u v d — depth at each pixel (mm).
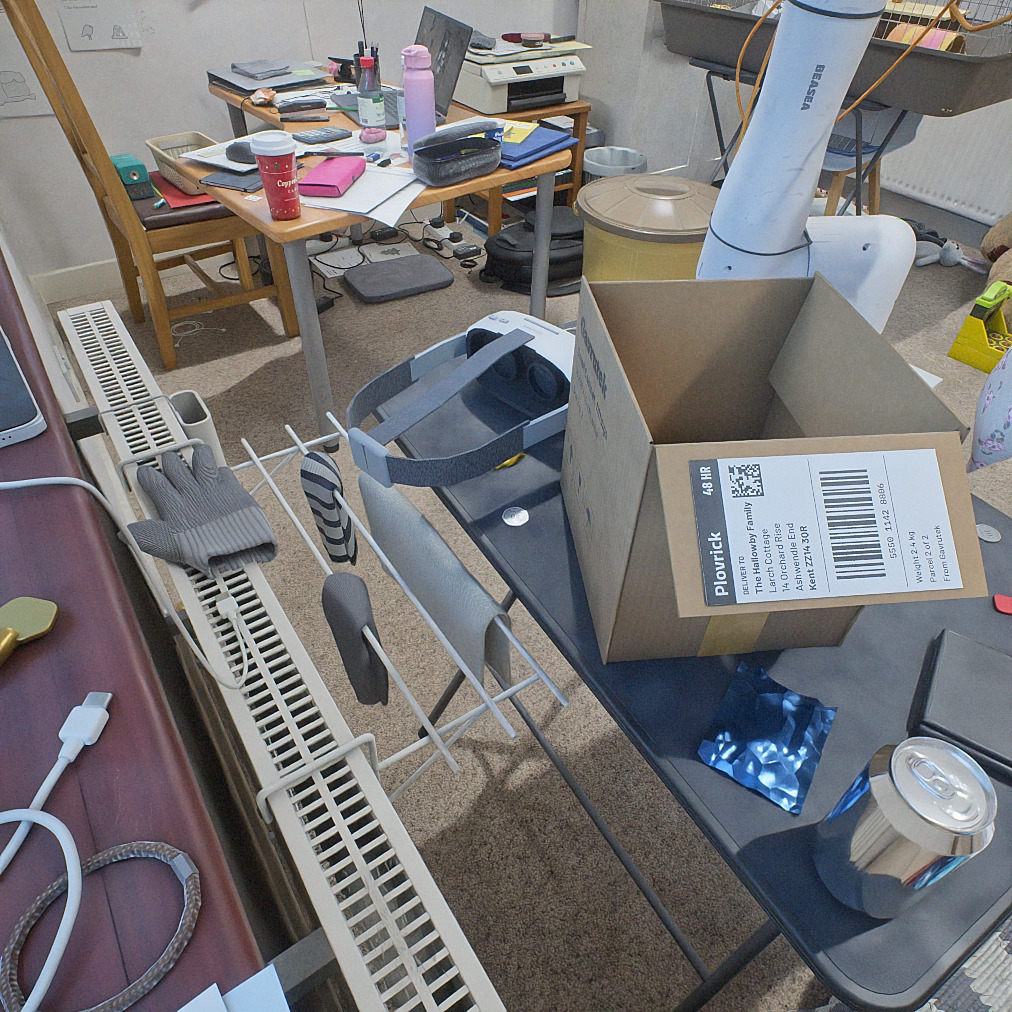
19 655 260
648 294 599
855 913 447
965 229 3094
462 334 846
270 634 643
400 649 1459
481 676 711
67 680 253
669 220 1857
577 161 2880
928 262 2899
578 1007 1014
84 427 934
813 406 593
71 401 1442
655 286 595
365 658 660
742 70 2407
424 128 1702
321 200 1567
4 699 247
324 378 1765
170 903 201
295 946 490
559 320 2507
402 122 1792
